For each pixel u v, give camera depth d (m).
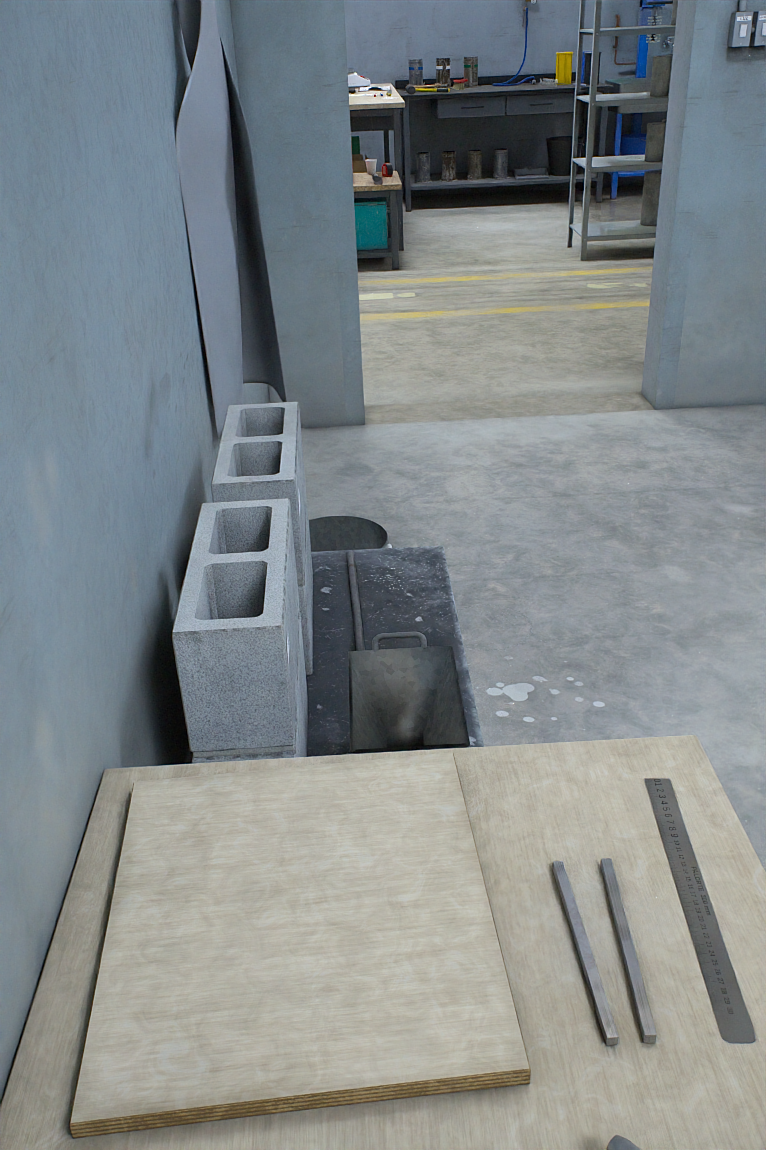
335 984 0.893
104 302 1.334
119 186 1.464
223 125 2.101
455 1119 0.802
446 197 8.353
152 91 1.767
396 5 7.781
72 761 1.084
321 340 3.688
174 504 1.750
